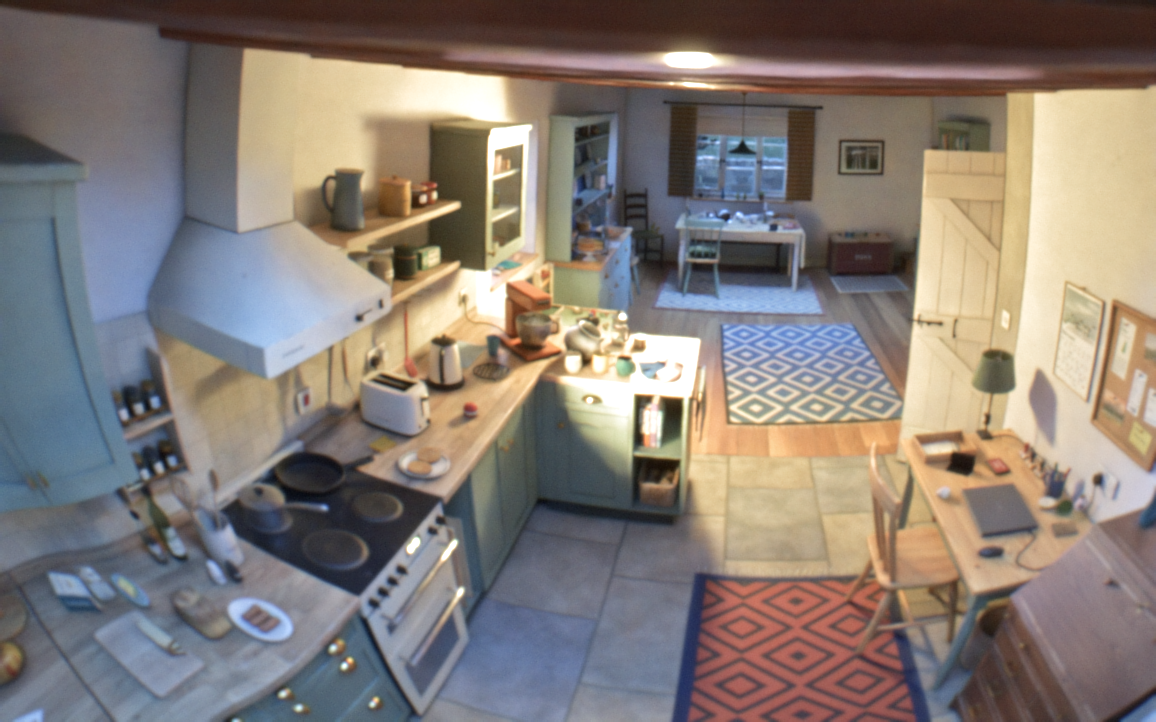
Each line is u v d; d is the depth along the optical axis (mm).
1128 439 1409
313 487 1344
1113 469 1433
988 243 3065
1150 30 434
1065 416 1858
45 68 854
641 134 8217
